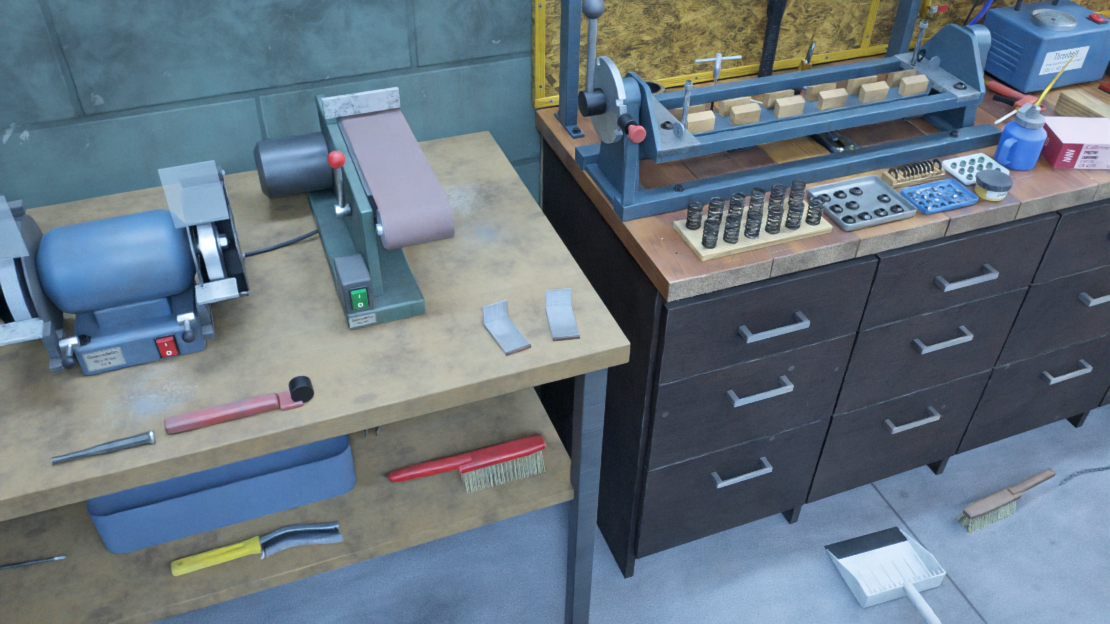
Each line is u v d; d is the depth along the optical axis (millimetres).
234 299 1426
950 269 1732
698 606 1978
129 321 1293
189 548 1503
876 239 1544
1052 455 2330
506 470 1616
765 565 2062
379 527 1544
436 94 1795
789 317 1642
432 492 1604
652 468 1774
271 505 1549
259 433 1209
